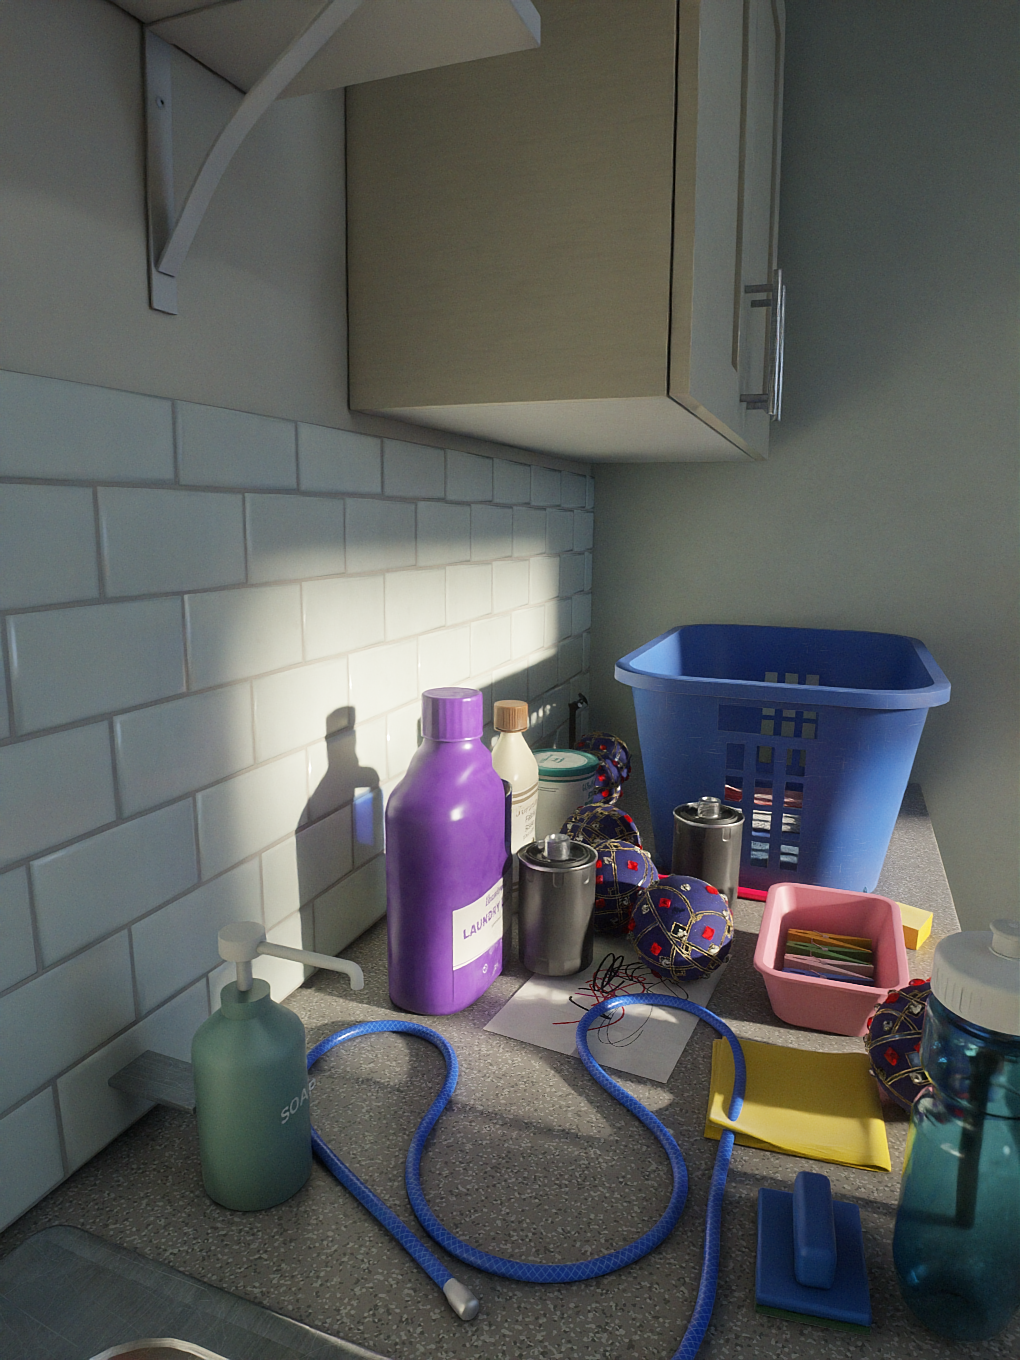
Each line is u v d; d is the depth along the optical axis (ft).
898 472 4.731
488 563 3.860
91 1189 1.835
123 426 1.853
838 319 4.709
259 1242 1.711
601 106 2.304
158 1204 1.801
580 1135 2.044
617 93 2.283
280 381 2.404
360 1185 1.834
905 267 4.543
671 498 5.211
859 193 4.561
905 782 3.240
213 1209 1.794
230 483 2.201
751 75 3.179
